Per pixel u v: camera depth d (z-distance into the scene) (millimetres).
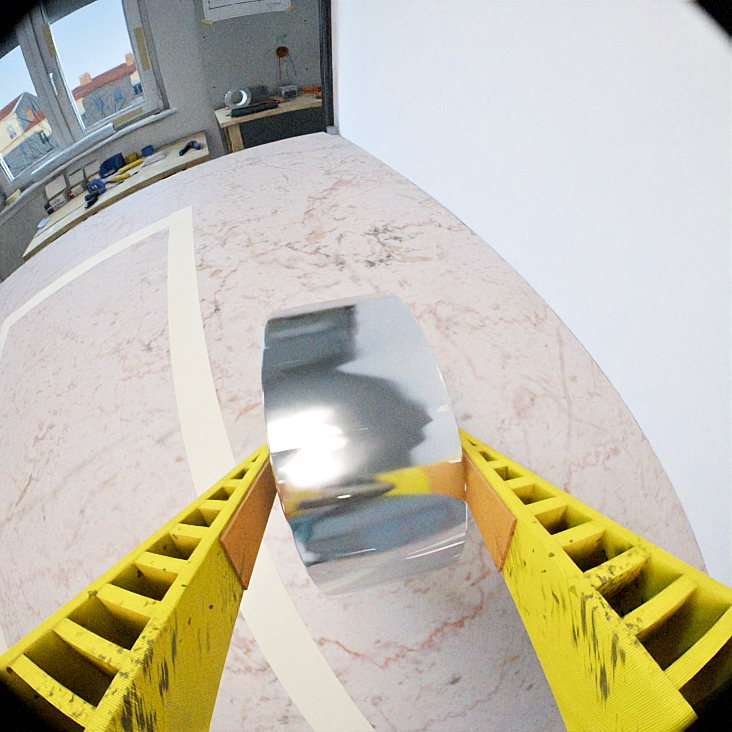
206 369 227
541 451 197
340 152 460
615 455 192
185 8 518
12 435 171
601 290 207
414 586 151
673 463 168
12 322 257
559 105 151
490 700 100
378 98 350
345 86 403
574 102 138
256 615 136
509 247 292
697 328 129
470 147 266
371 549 71
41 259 341
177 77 811
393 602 146
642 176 125
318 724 93
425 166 351
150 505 166
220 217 345
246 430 202
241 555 51
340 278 281
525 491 56
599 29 75
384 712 100
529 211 244
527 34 124
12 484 145
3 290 305
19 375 211
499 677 110
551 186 206
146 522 159
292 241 312
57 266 320
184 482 179
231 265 292
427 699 105
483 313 264
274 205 356
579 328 246
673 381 160
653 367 177
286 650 124
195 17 585
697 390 138
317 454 70
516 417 212
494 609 140
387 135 385
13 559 105
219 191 389
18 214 721
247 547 54
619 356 210
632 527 158
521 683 105
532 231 253
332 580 74
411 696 107
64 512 148
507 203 264
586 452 195
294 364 81
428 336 248
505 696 100
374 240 314
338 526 69
